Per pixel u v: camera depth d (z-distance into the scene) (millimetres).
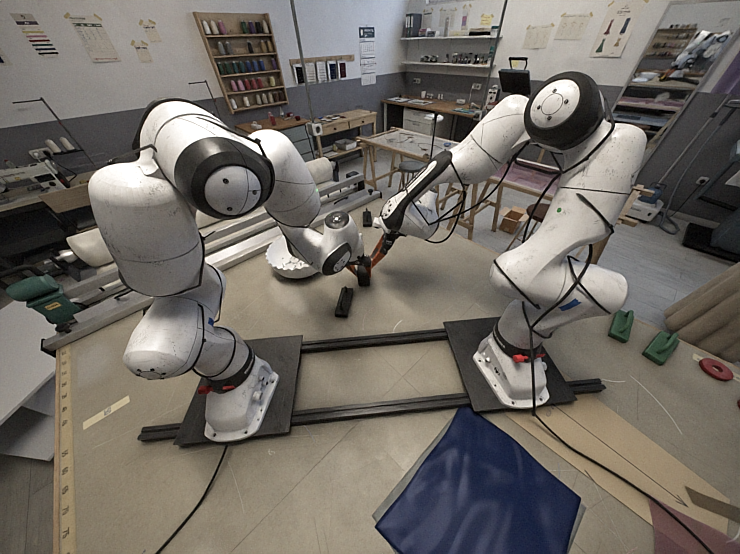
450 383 753
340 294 996
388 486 584
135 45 2333
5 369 1295
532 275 501
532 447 632
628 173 408
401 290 1033
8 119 2075
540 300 520
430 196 741
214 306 517
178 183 291
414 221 700
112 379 788
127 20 2235
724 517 531
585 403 702
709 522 526
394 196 696
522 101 493
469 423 674
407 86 4665
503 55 3414
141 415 709
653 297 2110
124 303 978
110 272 973
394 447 639
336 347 827
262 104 3223
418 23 3912
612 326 860
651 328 872
